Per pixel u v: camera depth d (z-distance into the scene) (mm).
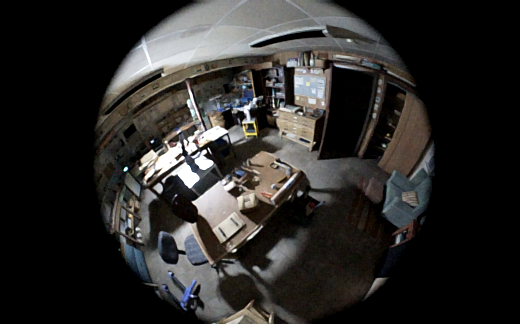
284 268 1050
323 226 1402
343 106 2892
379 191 1238
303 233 1393
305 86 2369
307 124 2312
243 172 1345
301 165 2402
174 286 637
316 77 2017
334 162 2321
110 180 1106
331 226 1367
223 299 676
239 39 925
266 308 584
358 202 1512
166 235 787
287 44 1336
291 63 1996
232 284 891
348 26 313
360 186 1728
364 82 1895
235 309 555
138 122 2081
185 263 1048
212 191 1252
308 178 2124
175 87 2452
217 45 943
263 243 1366
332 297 520
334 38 723
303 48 1546
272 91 2918
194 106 2114
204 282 857
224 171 2553
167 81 1345
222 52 1345
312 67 1854
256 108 3419
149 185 1393
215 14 279
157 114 2550
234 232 873
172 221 1631
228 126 4327
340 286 618
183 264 1025
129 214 1209
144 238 1186
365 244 950
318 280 809
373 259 695
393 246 575
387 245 717
